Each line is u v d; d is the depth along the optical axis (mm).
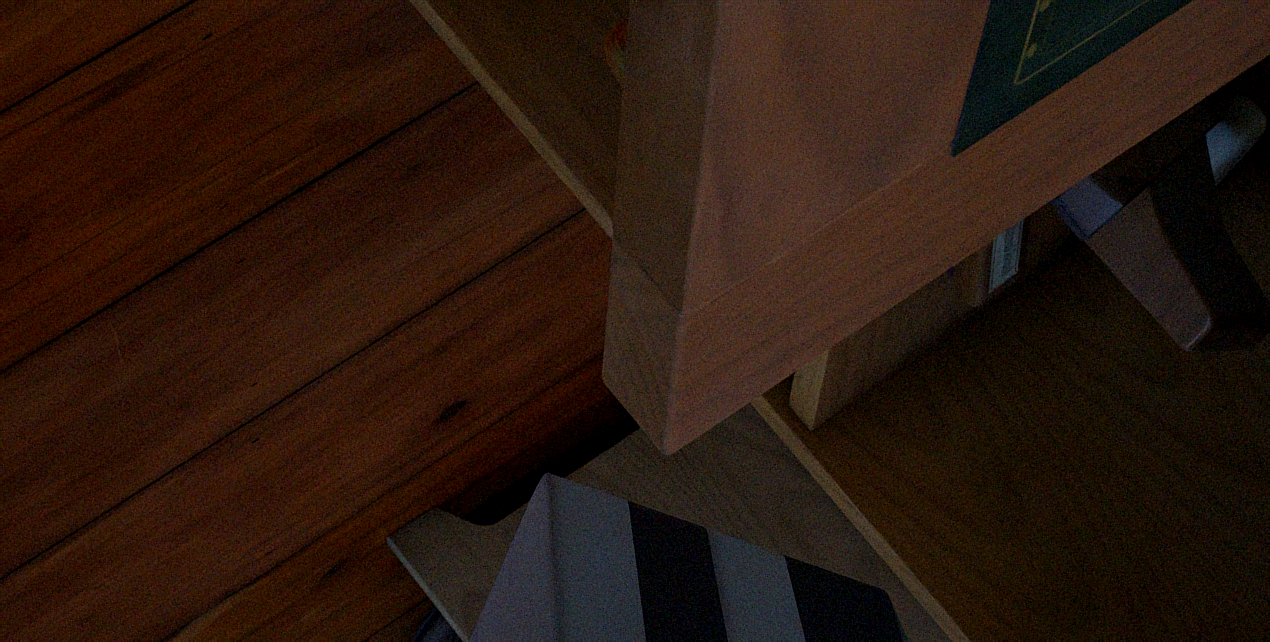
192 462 2333
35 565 2295
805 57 454
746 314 521
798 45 449
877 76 477
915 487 1562
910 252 550
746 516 2730
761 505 2736
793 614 106
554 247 2460
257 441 2380
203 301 2145
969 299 1487
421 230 2281
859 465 1566
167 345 2161
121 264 2030
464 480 2723
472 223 2329
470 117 2192
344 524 2623
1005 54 503
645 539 107
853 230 523
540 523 108
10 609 2326
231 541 2495
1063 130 553
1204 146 1484
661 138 468
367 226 2219
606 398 2794
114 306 2068
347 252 2231
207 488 2387
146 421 2231
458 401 2576
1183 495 1567
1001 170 548
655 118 466
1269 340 1610
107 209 1964
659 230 490
